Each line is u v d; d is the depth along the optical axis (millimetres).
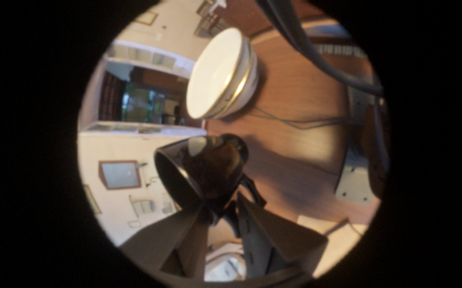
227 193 73
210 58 231
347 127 93
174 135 1192
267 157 199
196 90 275
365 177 62
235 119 269
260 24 726
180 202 107
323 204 111
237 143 148
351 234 51
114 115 2086
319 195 119
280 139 180
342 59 77
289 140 167
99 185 551
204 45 1164
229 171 83
